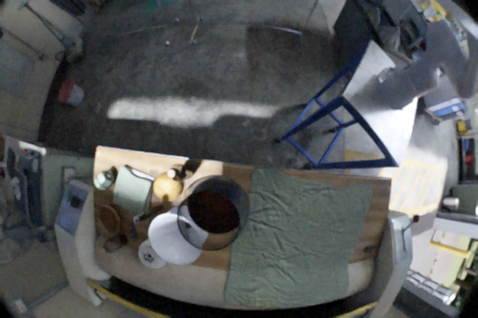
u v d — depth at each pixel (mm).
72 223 302
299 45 1427
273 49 1419
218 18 1474
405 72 298
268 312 372
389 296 240
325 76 1388
